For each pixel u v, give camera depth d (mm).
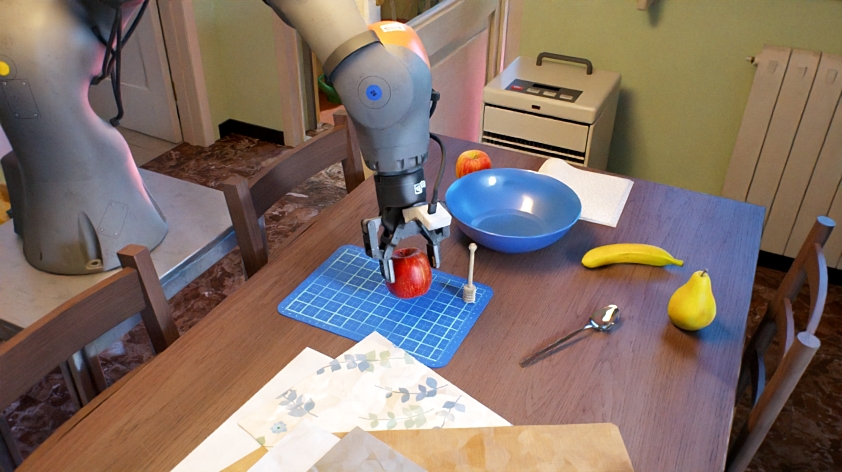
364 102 928
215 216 1369
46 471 873
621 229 1362
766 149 2248
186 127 3266
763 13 2177
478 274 1230
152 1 2949
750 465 1827
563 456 904
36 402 1956
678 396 999
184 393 984
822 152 2180
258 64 3145
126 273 1067
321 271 1225
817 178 2224
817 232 1157
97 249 1213
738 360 1063
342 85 927
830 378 2098
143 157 3178
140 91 3229
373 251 1038
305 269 1232
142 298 1105
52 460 887
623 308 1160
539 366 1043
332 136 1501
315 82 3412
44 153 1108
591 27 2424
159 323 1125
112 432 925
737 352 1078
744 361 1335
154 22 2987
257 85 3208
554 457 902
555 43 2507
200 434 925
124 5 1030
